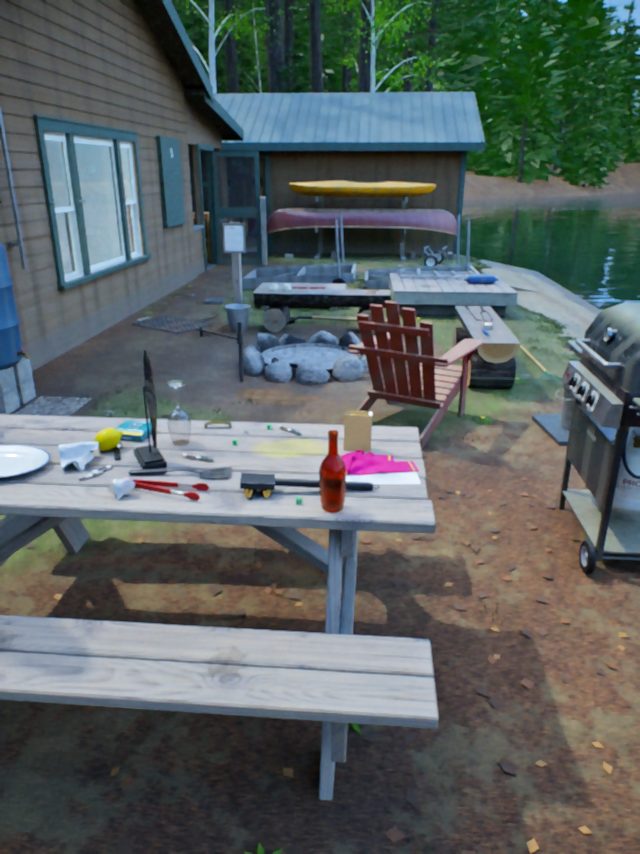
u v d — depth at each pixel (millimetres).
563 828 1728
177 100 9549
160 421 2516
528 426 4485
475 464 3896
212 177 11913
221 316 7918
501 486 3622
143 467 2090
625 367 2535
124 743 1983
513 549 3014
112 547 3022
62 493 1949
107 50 7081
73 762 1919
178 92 9613
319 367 5406
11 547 2324
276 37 19730
